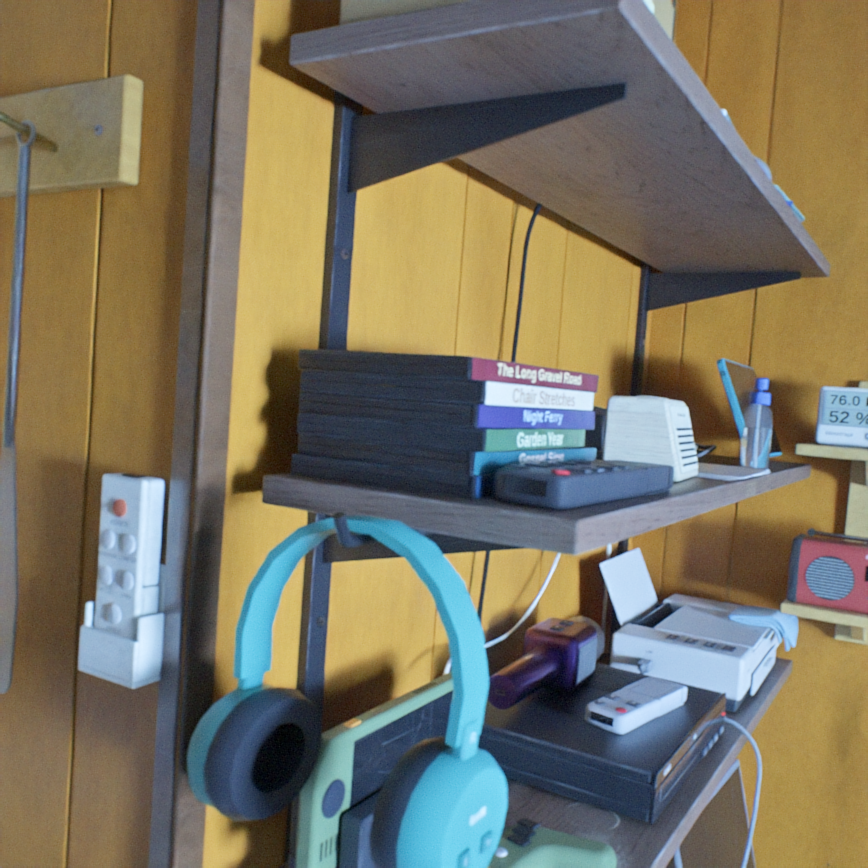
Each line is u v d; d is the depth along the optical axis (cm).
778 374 125.0
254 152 57.2
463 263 82.4
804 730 123.5
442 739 45.3
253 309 58.5
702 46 130.2
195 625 55.6
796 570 113.6
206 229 54.4
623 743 75.9
